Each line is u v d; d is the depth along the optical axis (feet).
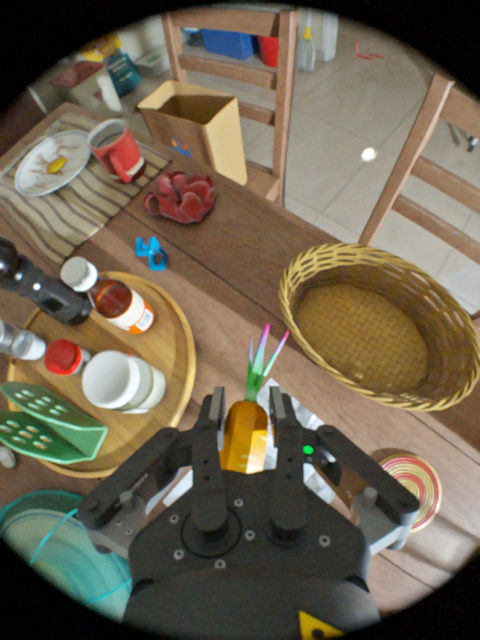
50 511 1.019
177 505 0.335
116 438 1.166
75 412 1.165
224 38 5.767
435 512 1.034
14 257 0.906
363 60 5.780
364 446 1.159
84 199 1.745
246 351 1.336
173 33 2.082
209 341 1.369
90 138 1.522
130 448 1.149
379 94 5.294
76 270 0.860
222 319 1.398
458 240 1.840
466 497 1.045
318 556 0.271
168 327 1.302
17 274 0.953
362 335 1.294
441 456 1.111
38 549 0.859
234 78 2.239
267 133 5.132
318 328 1.326
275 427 0.510
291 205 4.541
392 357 1.251
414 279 1.164
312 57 5.377
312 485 1.132
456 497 1.051
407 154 1.647
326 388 1.249
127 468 0.386
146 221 1.636
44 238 1.674
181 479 1.186
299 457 0.386
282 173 2.846
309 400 1.240
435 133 4.828
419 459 1.106
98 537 0.318
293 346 1.322
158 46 6.369
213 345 1.361
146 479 0.389
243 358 1.327
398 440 1.152
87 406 1.221
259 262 1.478
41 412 0.954
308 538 0.291
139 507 0.351
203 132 2.017
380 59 5.779
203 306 1.430
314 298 1.372
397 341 1.269
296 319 1.335
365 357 1.263
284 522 0.284
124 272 1.404
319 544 0.283
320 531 0.299
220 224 1.577
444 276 3.923
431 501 1.046
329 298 1.366
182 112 2.504
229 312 1.406
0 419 1.008
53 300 1.153
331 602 0.174
